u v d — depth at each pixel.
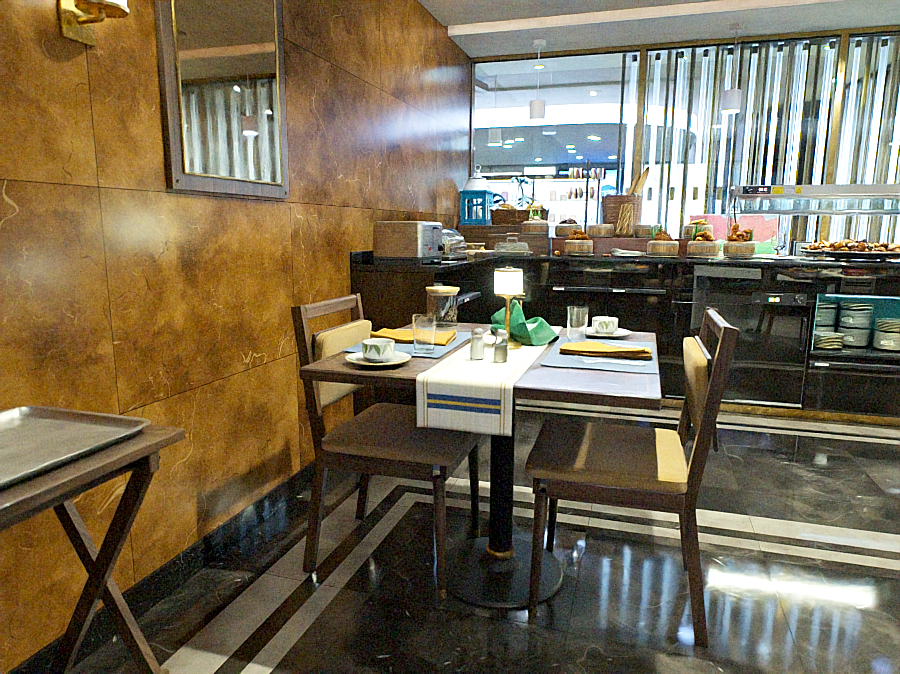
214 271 2.018
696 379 1.582
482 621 1.767
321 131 2.621
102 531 1.648
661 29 3.975
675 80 4.502
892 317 3.797
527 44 4.316
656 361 1.714
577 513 2.444
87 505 1.598
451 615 1.793
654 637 1.702
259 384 2.296
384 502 2.531
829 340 3.583
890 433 3.441
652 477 1.619
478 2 3.606
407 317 2.901
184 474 1.938
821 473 2.865
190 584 1.940
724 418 3.696
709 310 1.849
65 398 1.518
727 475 2.834
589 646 1.664
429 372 1.555
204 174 1.904
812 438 3.349
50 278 1.461
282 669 1.569
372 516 2.407
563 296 3.959
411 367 1.620
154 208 1.757
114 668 1.569
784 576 2.008
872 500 2.580
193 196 1.905
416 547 2.175
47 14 1.416
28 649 1.462
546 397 1.422
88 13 1.477
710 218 4.262
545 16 3.835
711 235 3.713
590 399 1.392
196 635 1.698
